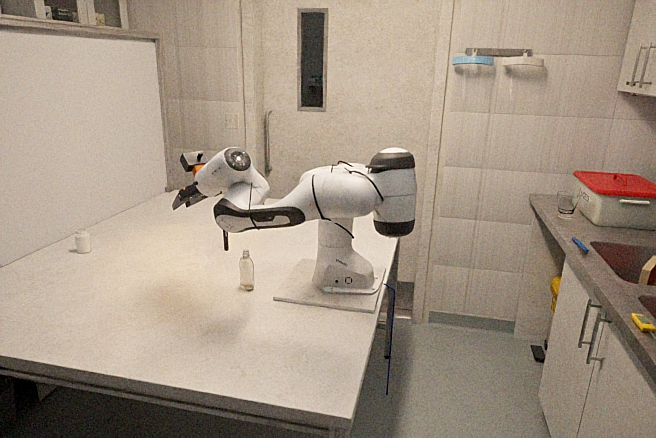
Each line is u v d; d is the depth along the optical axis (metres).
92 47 1.934
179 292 1.471
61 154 1.826
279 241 1.908
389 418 2.156
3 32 1.538
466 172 2.608
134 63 2.207
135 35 2.149
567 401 1.779
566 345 1.848
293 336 1.252
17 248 1.669
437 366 2.537
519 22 2.330
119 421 2.096
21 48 1.609
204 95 2.786
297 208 1.109
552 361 2.009
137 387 1.076
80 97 1.895
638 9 2.142
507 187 2.587
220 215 1.175
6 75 1.563
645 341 1.183
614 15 2.239
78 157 1.915
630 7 2.216
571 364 1.772
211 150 2.887
